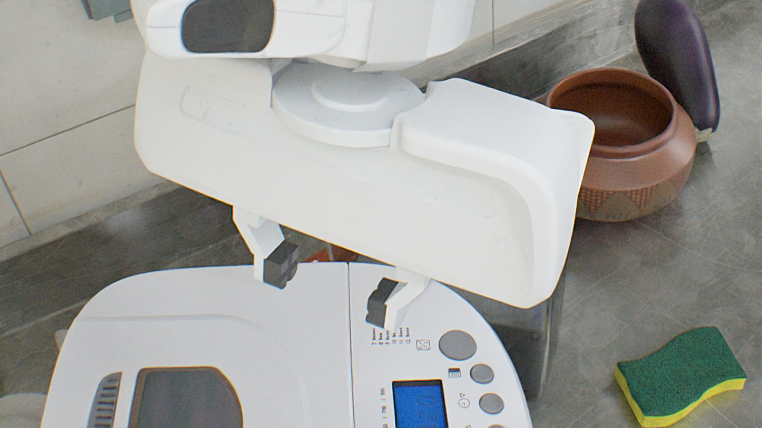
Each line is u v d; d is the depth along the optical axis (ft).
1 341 2.383
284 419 1.242
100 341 1.342
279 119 1.031
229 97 1.079
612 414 2.275
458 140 0.973
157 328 1.383
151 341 1.355
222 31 0.858
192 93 1.107
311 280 1.530
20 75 2.262
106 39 2.404
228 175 1.119
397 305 1.140
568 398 2.328
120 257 2.602
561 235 1.015
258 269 1.199
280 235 1.234
